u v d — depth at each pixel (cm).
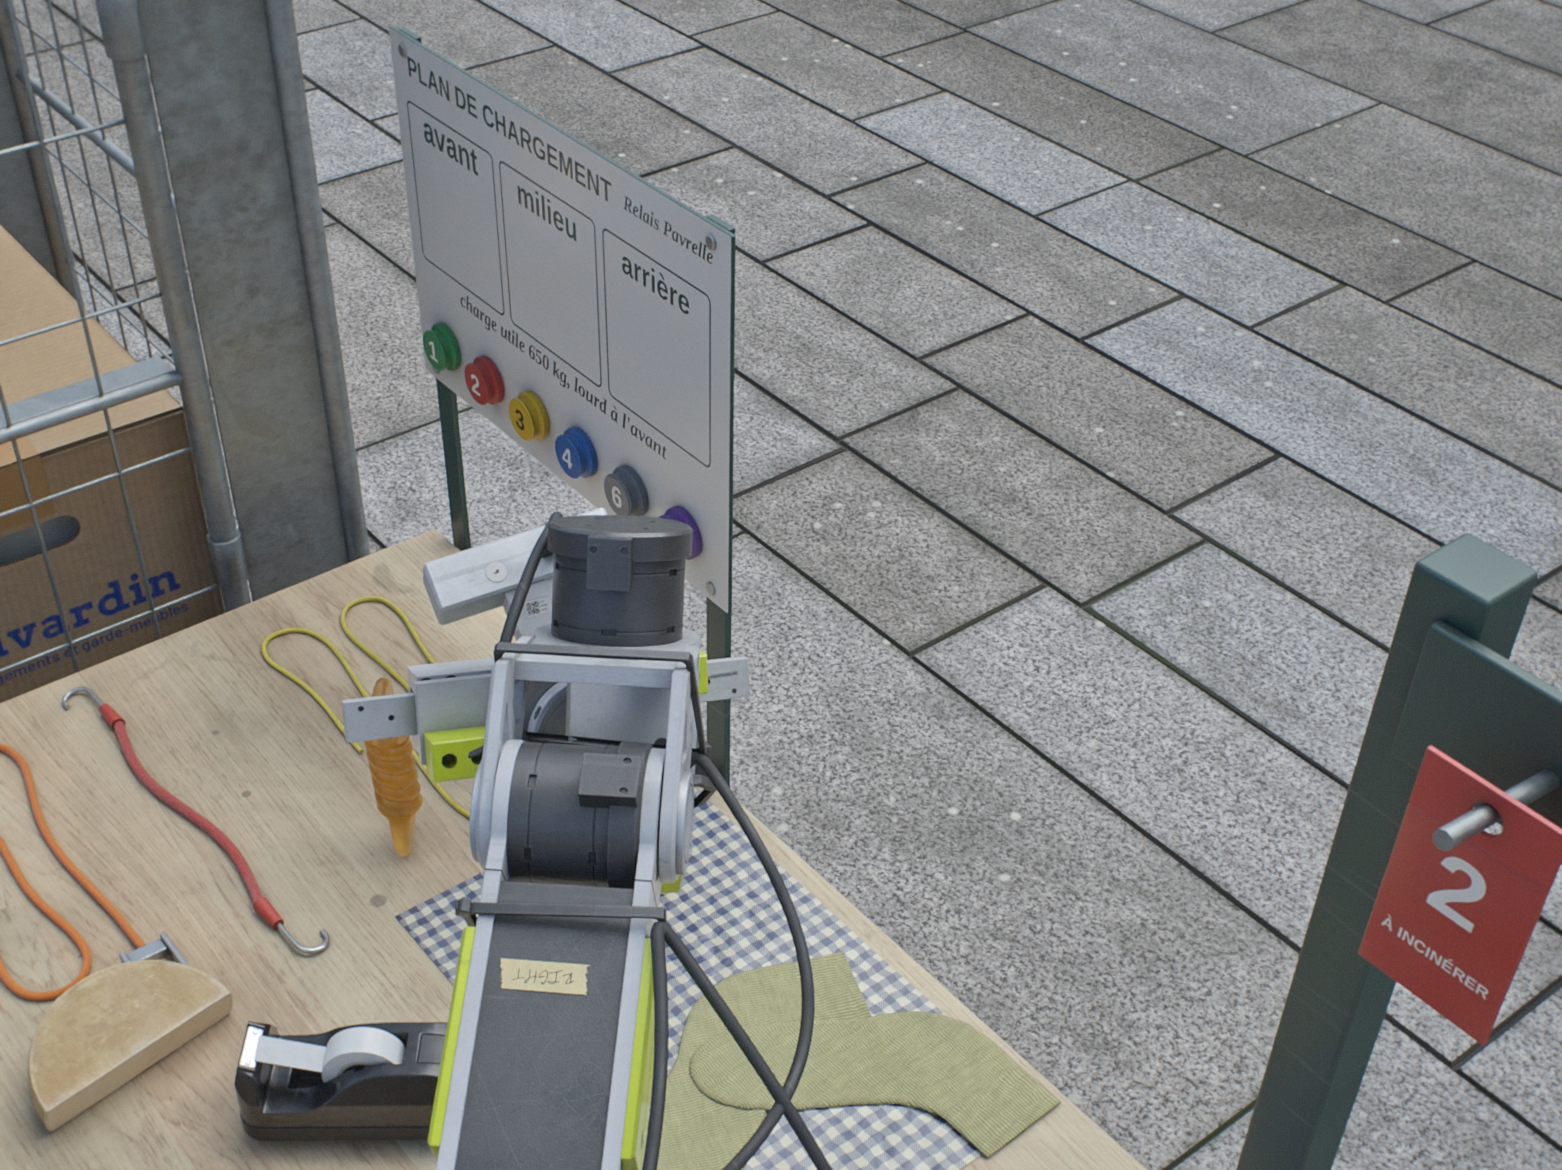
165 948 132.2
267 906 135.0
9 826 142.2
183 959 130.9
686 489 134.0
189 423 162.6
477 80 135.1
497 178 138.2
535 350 144.0
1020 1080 125.0
